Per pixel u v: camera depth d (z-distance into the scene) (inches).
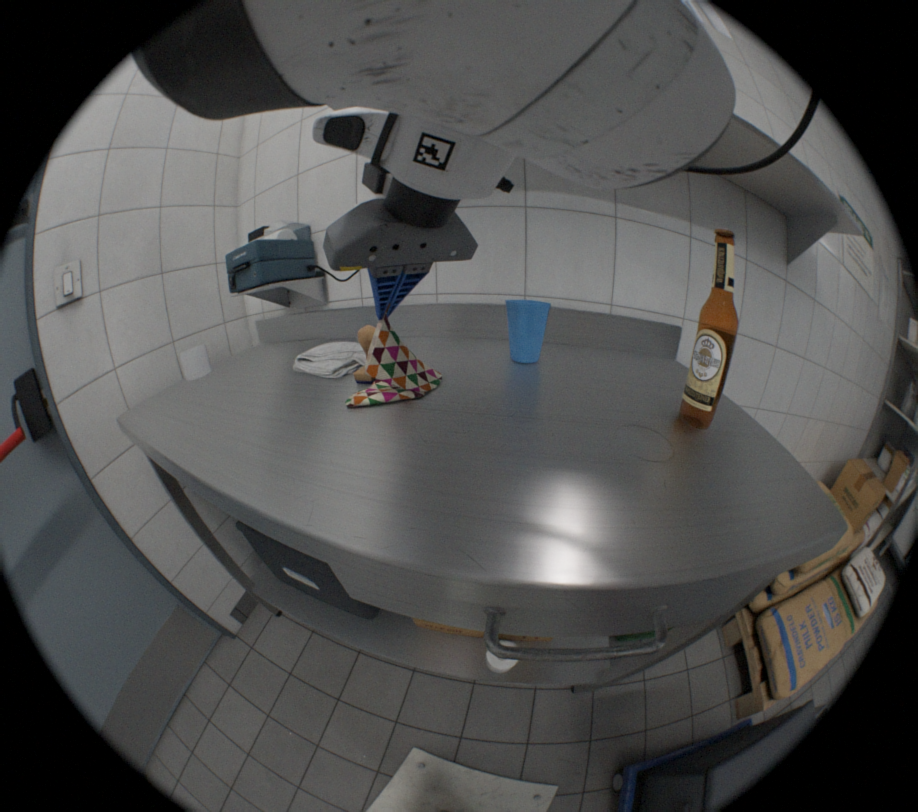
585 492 6.83
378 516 6.35
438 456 8.60
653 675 17.93
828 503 3.06
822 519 2.80
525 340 15.99
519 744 14.28
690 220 14.10
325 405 12.11
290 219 21.89
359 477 7.66
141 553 12.99
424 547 5.55
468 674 18.61
